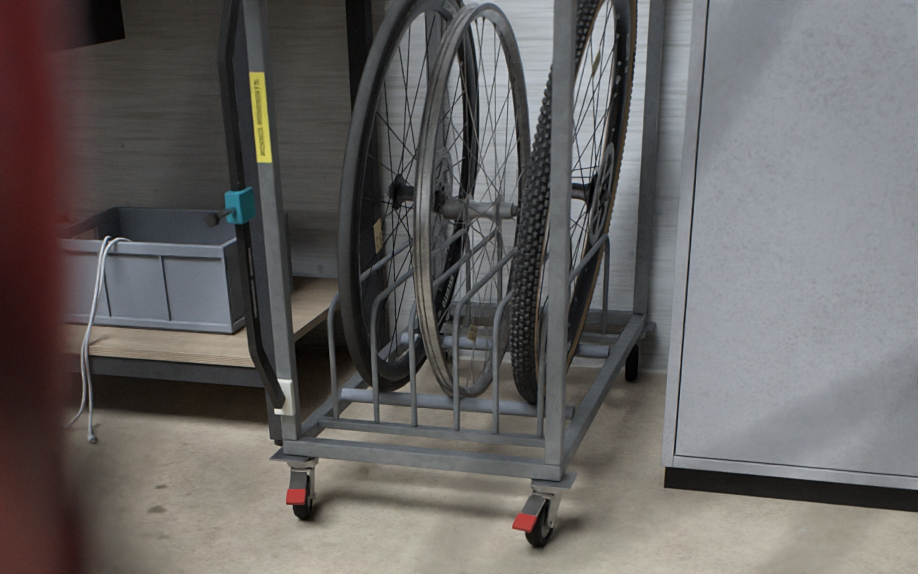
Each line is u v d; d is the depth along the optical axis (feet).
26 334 0.271
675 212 7.885
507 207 6.633
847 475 6.255
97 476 0.293
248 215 5.540
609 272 0.552
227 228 8.303
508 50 6.873
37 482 0.291
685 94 7.538
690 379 6.288
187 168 8.838
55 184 0.576
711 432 6.384
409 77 8.029
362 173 5.829
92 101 8.833
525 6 7.599
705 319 6.120
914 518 6.257
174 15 8.343
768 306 5.992
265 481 6.988
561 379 5.747
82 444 0.288
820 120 5.535
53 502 0.290
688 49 7.416
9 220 0.566
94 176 9.109
